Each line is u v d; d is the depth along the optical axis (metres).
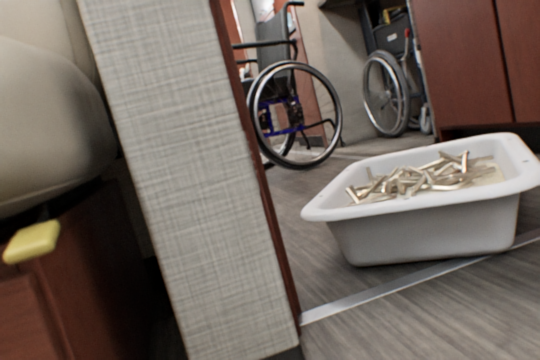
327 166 2.416
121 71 0.445
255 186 0.488
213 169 0.475
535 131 1.486
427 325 0.644
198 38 0.458
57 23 0.756
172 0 0.449
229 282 0.491
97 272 0.592
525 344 0.546
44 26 0.755
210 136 0.470
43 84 0.406
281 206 1.710
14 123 0.358
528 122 1.426
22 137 0.361
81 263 0.529
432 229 0.813
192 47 0.458
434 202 0.747
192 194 0.472
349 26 3.088
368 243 0.869
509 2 1.338
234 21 5.797
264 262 0.497
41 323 0.385
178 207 0.470
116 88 0.445
